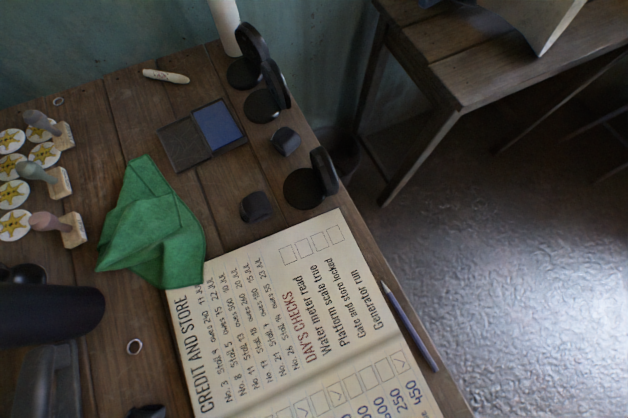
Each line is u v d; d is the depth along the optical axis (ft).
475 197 4.087
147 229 1.306
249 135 1.546
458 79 1.845
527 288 3.628
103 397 1.113
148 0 1.607
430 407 1.052
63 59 1.682
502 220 3.959
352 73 2.974
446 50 1.933
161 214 1.362
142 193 1.406
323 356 1.116
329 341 1.135
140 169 1.466
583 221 3.942
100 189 1.439
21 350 1.174
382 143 4.430
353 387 1.078
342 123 3.810
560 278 3.668
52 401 1.020
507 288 3.630
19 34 1.489
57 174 1.409
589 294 3.594
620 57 2.568
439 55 1.917
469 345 3.398
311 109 3.219
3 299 0.825
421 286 3.649
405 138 4.459
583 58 1.942
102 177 1.463
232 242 1.329
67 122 1.591
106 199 1.419
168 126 1.551
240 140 1.479
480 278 3.678
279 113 1.556
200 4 1.744
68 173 1.474
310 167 1.472
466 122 4.558
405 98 3.966
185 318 1.171
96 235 1.352
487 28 2.006
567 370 3.294
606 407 3.161
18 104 1.638
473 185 4.156
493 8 1.866
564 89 3.053
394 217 3.989
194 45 1.957
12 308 0.840
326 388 1.077
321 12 2.166
